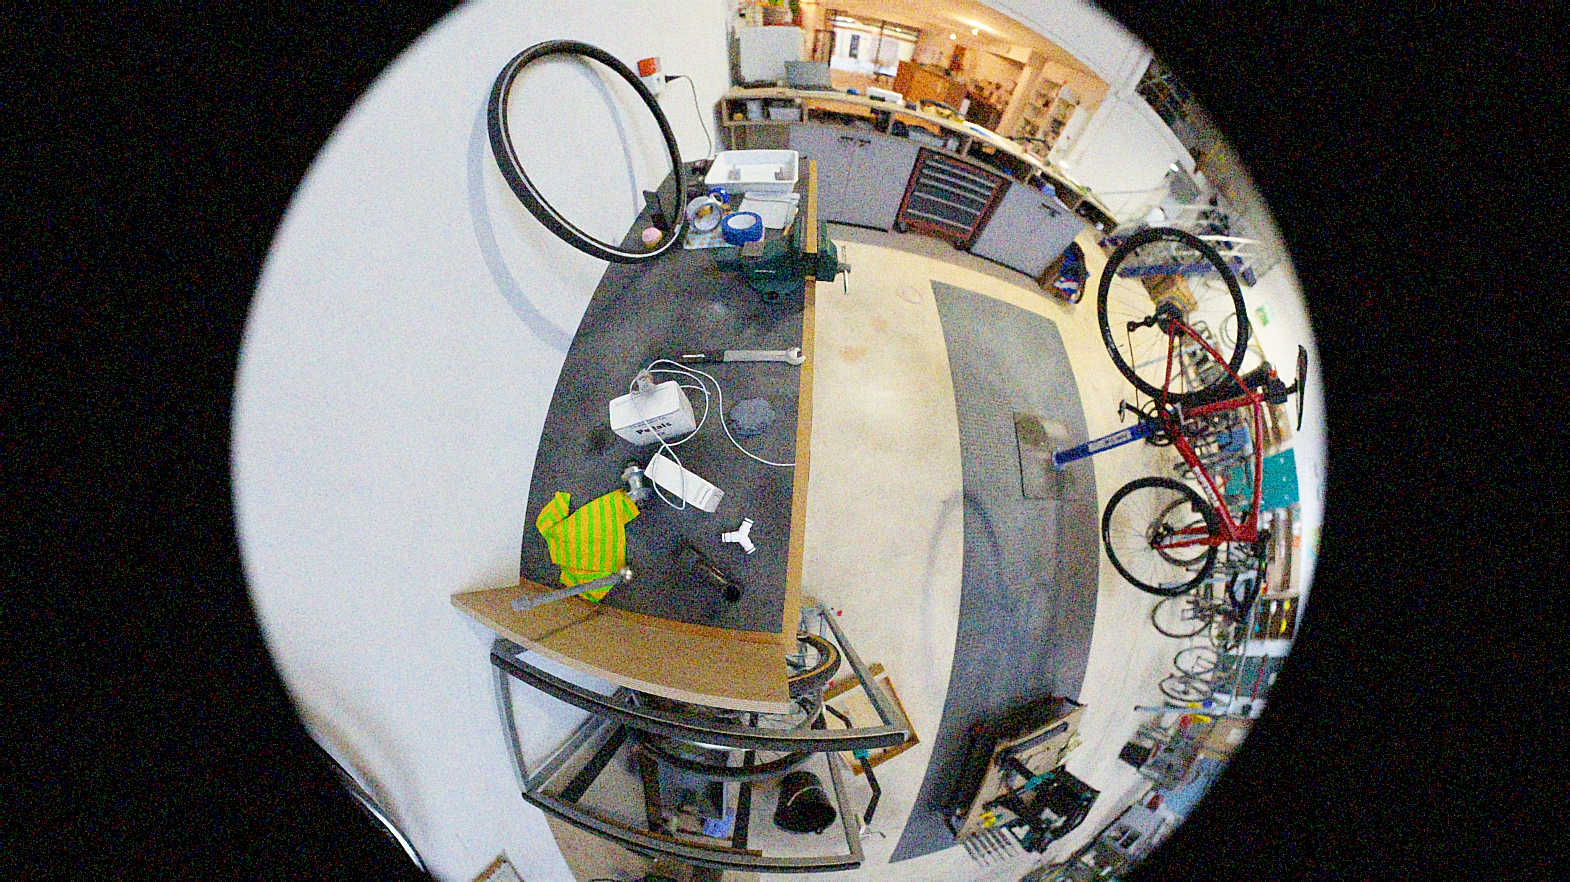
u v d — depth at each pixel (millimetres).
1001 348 1628
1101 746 753
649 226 746
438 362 271
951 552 1298
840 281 1723
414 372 227
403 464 221
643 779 841
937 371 1560
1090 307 1881
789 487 539
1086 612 1154
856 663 608
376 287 120
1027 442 1442
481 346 358
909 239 1892
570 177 423
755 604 483
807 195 792
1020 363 1605
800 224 536
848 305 1668
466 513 352
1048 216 1237
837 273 620
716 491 466
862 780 954
